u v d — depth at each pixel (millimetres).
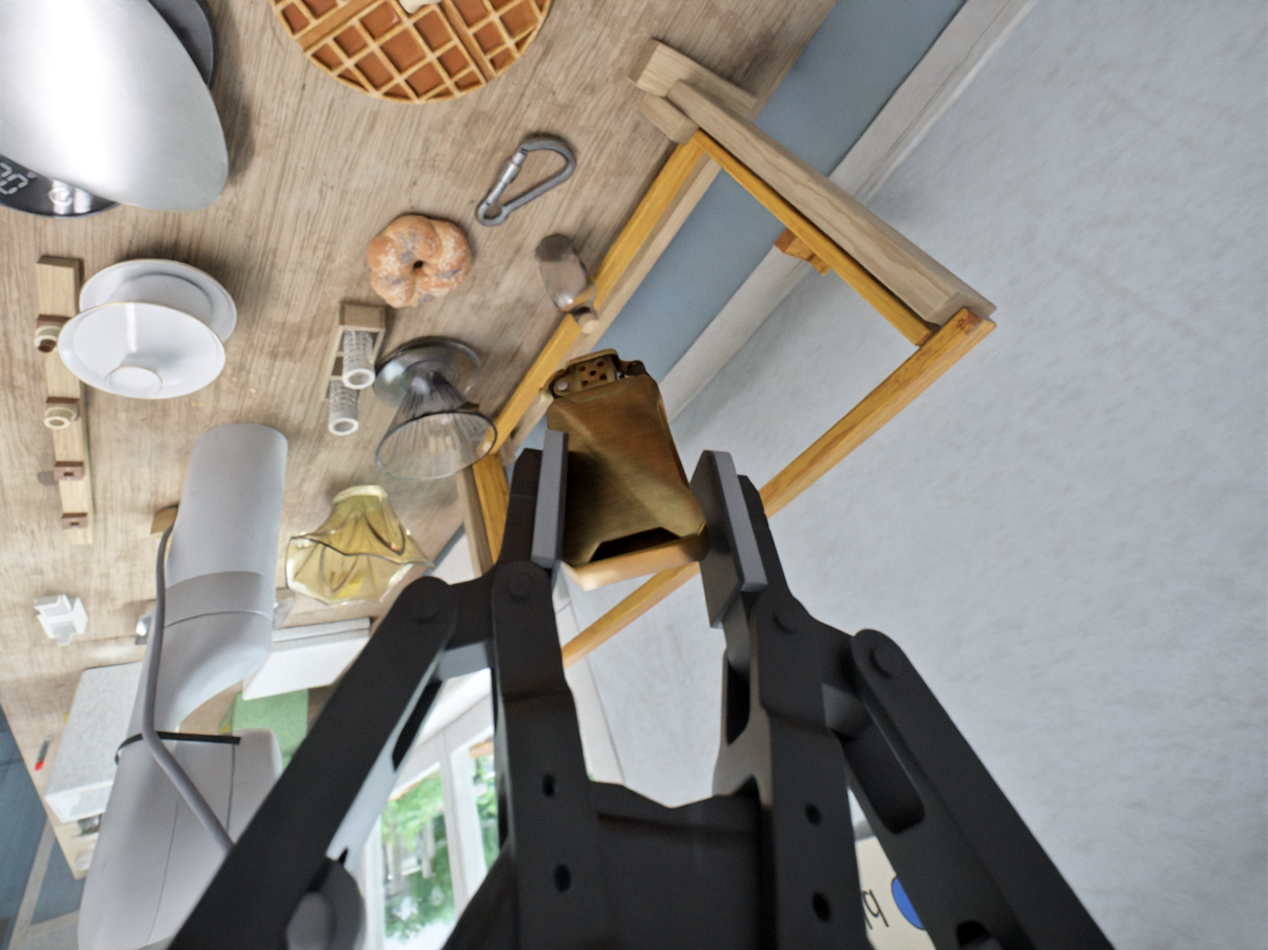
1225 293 199
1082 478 225
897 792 83
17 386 372
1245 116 204
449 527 765
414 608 86
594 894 56
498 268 461
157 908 243
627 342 542
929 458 283
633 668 430
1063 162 258
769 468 370
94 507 486
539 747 68
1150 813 182
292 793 63
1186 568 191
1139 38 240
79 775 618
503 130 378
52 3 223
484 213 405
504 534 107
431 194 392
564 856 58
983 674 238
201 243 353
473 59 327
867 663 86
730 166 331
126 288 317
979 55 300
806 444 350
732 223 455
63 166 268
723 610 105
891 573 285
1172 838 176
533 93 367
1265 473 180
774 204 295
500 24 312
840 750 71
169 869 251
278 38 291
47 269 316
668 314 500
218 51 275
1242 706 170
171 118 272
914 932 228
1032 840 66
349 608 854
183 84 265
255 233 362
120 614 634
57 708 764
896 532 288
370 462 588
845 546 311
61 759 622
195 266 362
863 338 333
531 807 62
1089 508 221
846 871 59
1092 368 231
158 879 247
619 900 59
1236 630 176
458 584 97
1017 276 266
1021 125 278
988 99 296
